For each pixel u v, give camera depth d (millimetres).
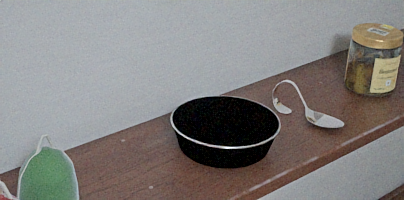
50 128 936
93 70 949
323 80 1202
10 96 876
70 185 804
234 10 1093
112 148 971
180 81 1070
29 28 859
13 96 879
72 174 808
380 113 1099
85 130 978
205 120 1035
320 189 1466
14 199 715
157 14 990
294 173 949
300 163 956
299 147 994
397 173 1680
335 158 1007
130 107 1020
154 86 1037
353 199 1579
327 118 1065
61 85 923
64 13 885
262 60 1184
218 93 1139
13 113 888
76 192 819
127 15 954
